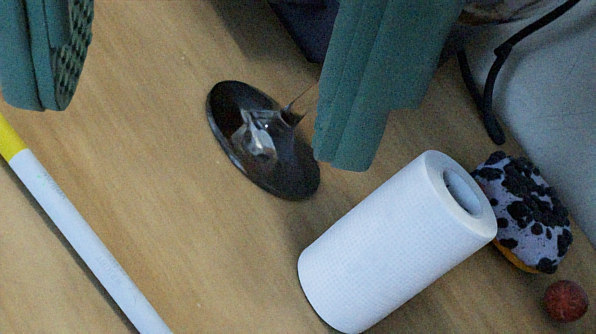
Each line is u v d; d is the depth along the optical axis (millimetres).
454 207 355
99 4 412
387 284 371
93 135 352
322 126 168
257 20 519
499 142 675
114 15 416
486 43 751
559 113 724
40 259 295
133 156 362
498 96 749
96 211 327
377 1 134
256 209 401
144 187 355
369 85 148
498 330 495
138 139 371
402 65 144
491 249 555
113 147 357
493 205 551
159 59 420
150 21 435
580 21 710
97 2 412
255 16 520
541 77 729
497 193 555
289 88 495
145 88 397
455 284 492
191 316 329
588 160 715
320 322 383
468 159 620
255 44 499
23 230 297
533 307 546
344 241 377
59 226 306
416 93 149
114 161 352
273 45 514
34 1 143
